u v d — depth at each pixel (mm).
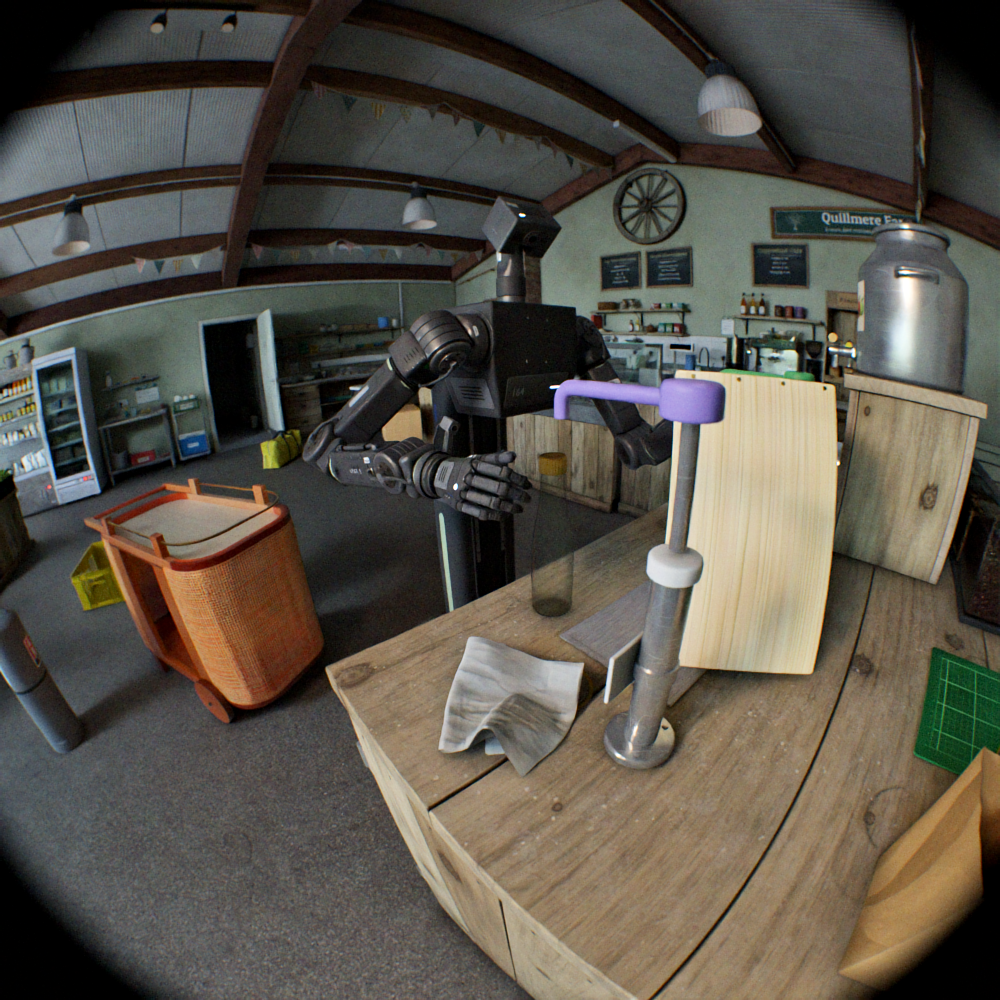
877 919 105
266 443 4637
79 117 1277
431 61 2438
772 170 3150
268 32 1543
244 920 589
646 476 2909
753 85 1909
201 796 944
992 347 2057
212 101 2000
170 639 1541
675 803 280
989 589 349
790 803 251
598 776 318
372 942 620
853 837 195
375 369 6810
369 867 839
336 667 458
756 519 417
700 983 128
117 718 1143
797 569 397
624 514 3112
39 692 828
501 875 233
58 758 831
